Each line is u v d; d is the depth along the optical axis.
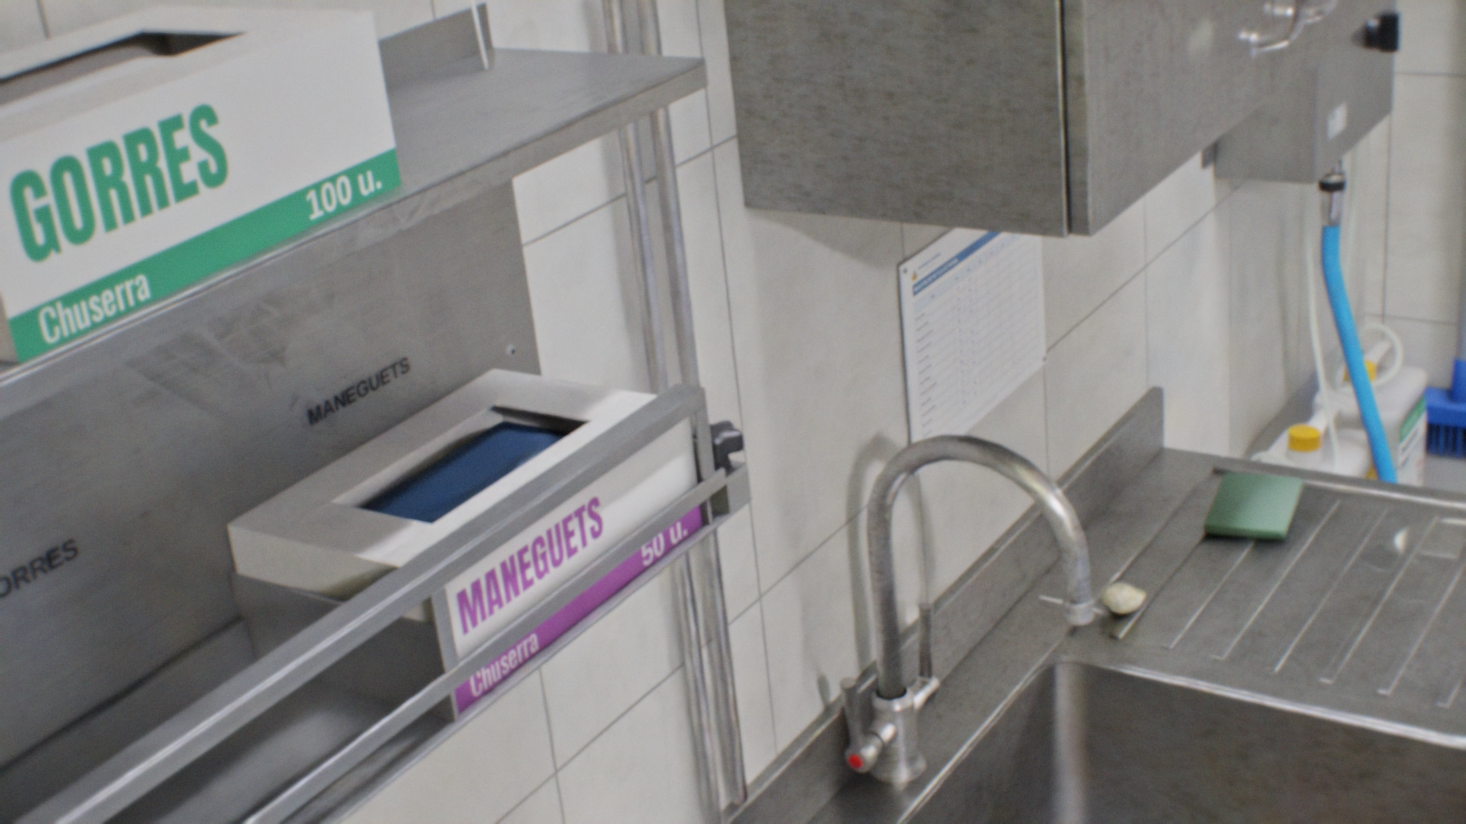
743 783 1.661
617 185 1.430
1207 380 2.577
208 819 1.029
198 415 1.120
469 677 1.091
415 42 1.226
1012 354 2.037
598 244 1.420
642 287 1.445
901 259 1.814
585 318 1.420
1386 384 2.888
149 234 0.868
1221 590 2.106
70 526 1.055
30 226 0.812
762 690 1.711
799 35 1.483
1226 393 2.649
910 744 1.824
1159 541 2.221
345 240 0.960
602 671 1.502
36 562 1.040
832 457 1.757
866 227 1.750
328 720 1.108
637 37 1.424
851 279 1.740
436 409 1.279
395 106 1.165
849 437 1.779
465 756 1.375
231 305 0.904
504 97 1.157
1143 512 2.274
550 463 1.181
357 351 1.222
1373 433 2.674
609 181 1.421
